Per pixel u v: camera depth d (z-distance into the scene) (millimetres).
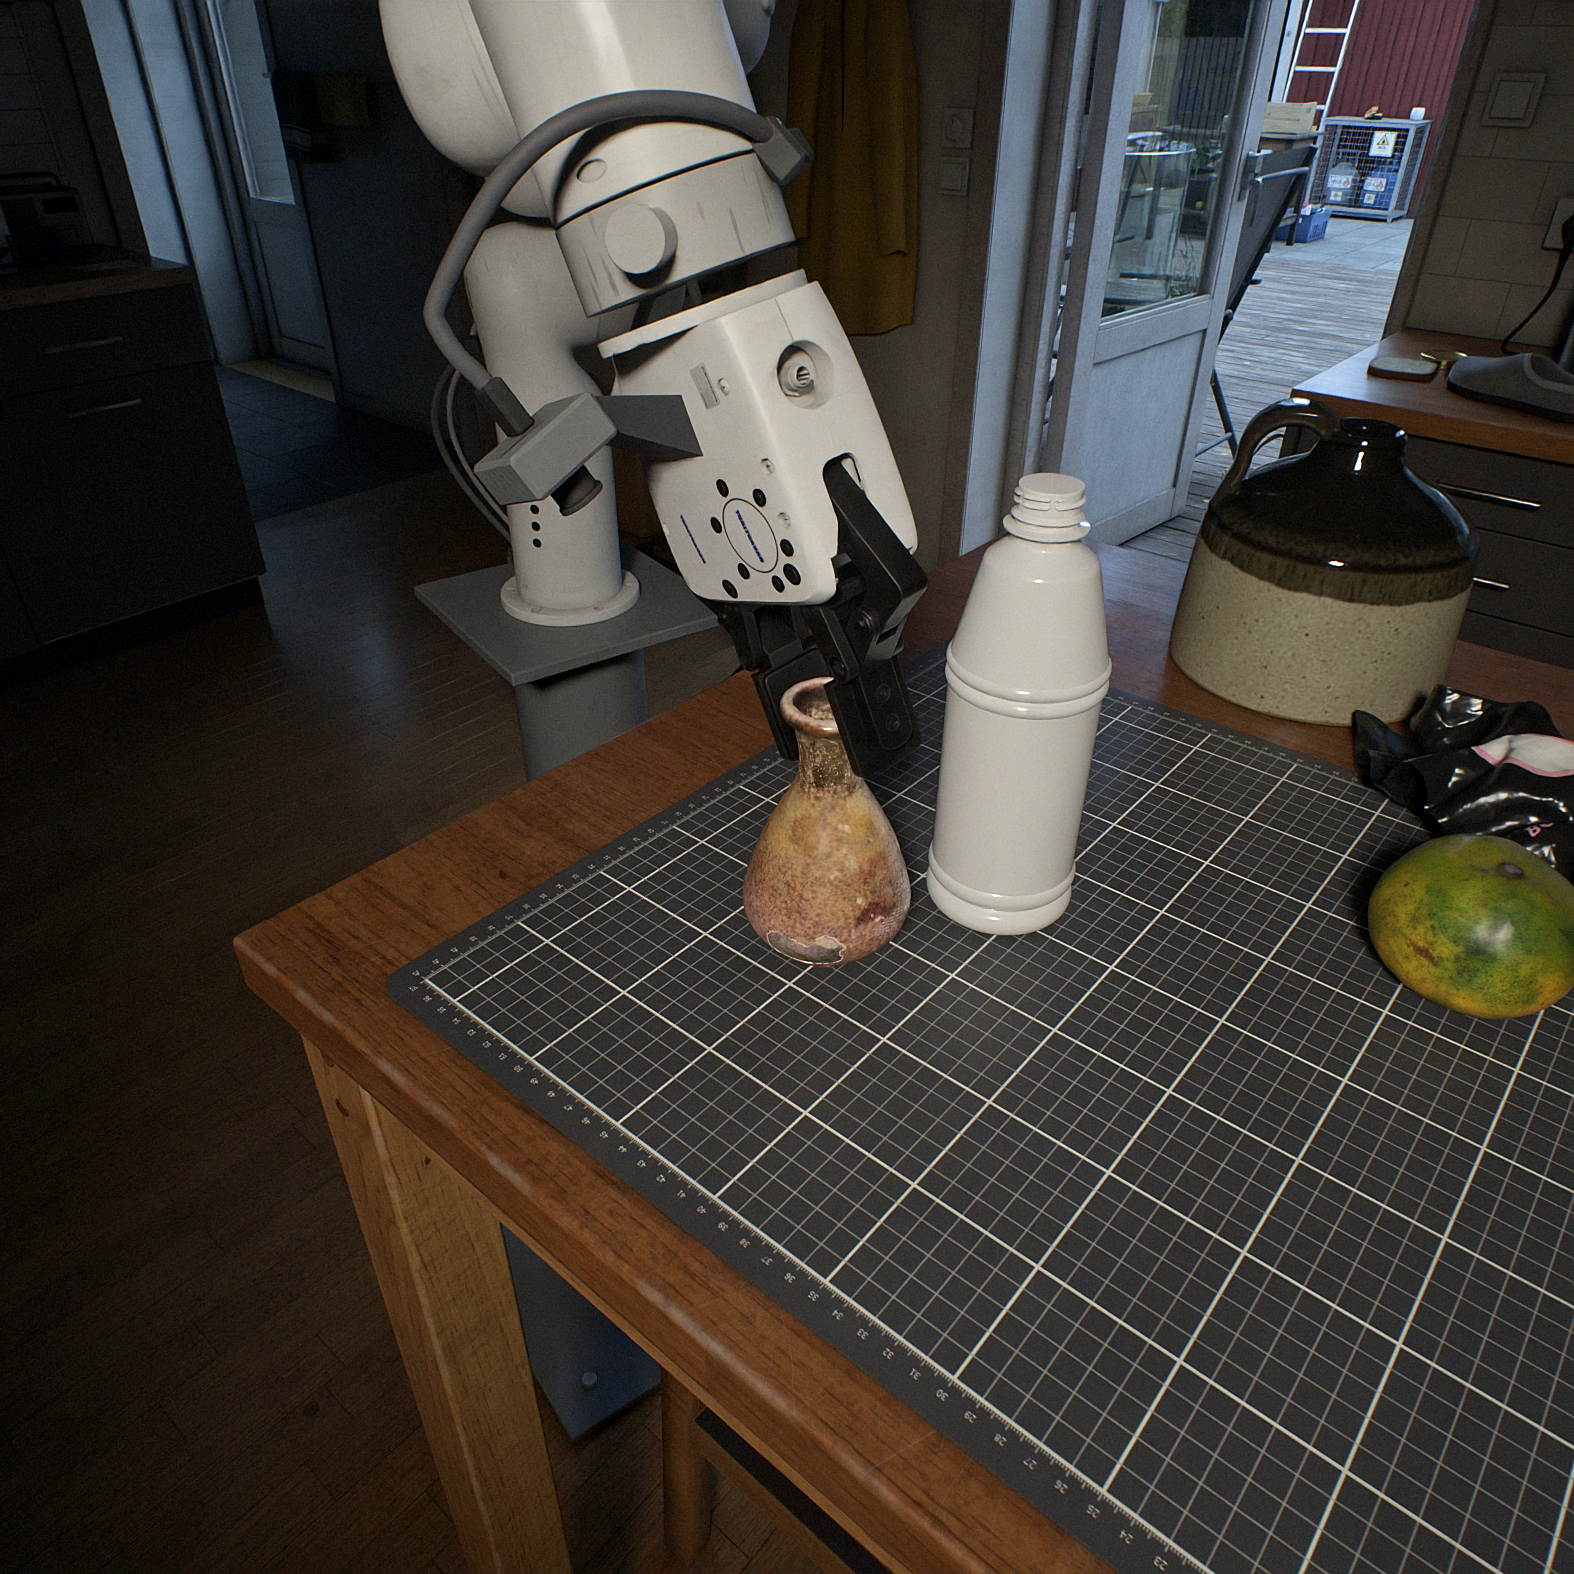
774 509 381
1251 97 3225
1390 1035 474
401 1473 1334
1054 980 499
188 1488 1319
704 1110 438
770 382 364
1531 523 1800
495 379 362
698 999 488
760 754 652
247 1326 1482
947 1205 404
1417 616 653
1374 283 7574
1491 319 2200
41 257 2763
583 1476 1332
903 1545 332
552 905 539
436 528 3809
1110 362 3255
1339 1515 321
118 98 4885
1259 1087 450
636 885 552
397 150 4073
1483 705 624
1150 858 573
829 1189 409
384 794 2501
